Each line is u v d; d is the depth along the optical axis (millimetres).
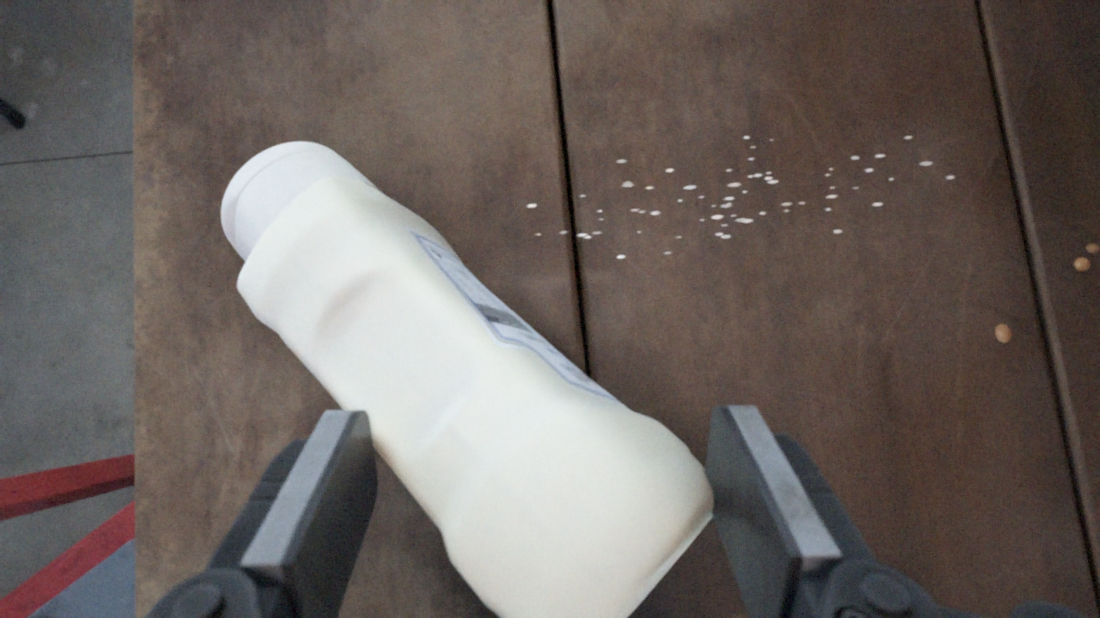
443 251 153
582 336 197
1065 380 191
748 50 207
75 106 1057
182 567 186
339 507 96
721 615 183
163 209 202
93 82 1062
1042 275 196
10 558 958
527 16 209
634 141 203
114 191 1035
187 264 199
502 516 96
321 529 88
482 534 98
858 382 191
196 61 208
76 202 1034
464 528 100
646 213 199
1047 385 191
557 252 198
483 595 98
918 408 190
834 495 94
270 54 208
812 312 195
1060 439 189
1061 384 191
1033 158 200
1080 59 205
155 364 195
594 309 195
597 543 91
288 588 80
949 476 187
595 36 208
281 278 128
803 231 198
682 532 94
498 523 96
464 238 199
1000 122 205
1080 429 189
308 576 83
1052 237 197
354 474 104
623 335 194
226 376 194
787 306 195
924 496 187
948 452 188
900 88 204
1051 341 193
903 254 197
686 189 200
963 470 188
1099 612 184
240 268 199
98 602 642
